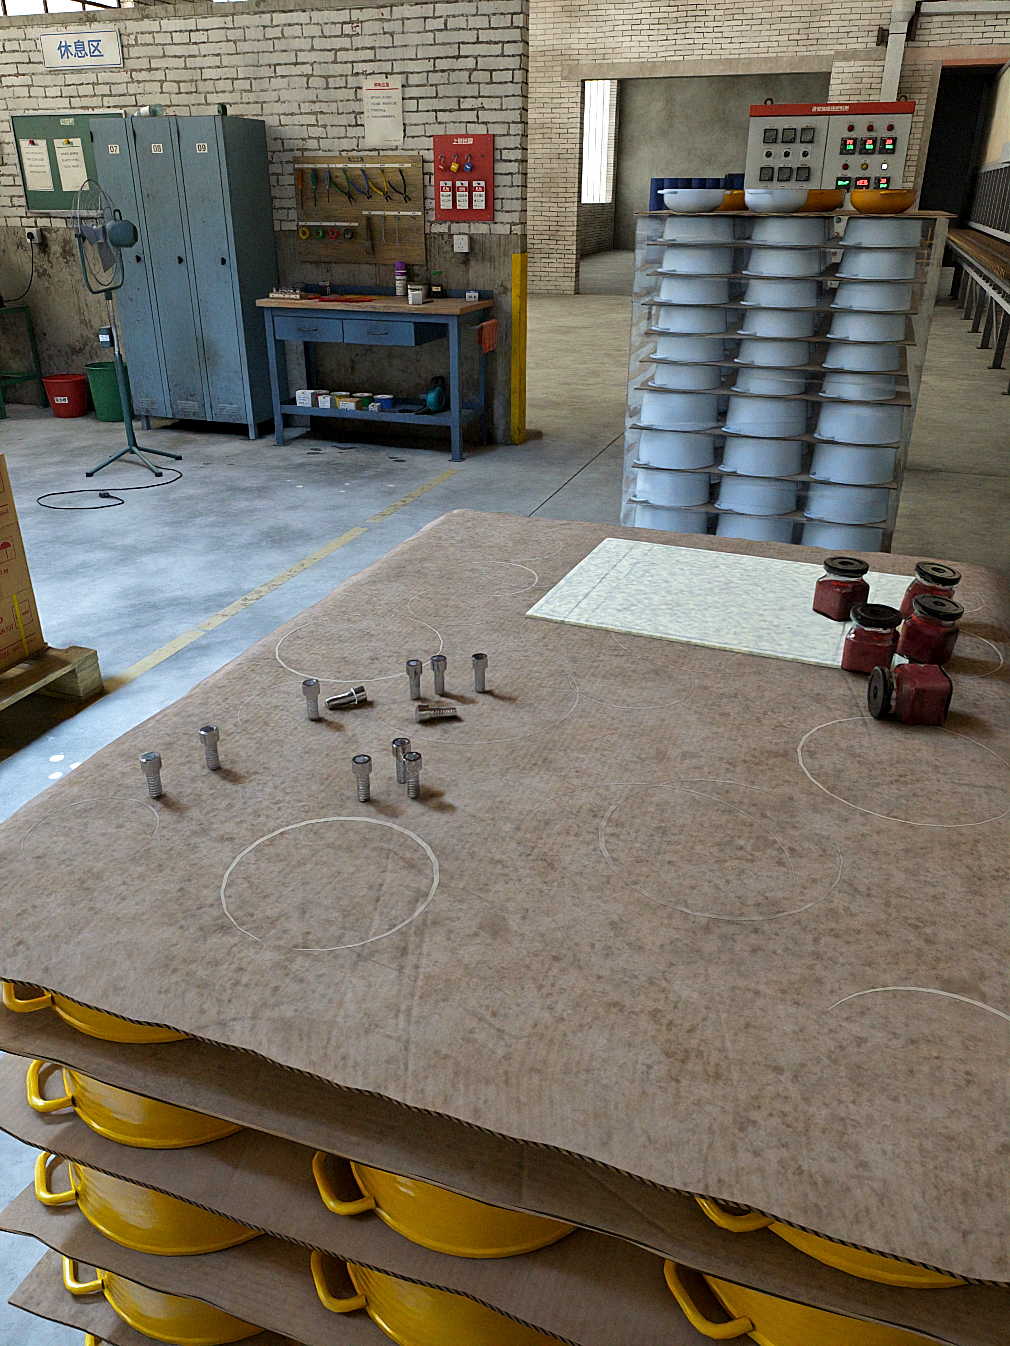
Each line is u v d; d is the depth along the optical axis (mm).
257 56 5770
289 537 4529
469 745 992
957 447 6174
